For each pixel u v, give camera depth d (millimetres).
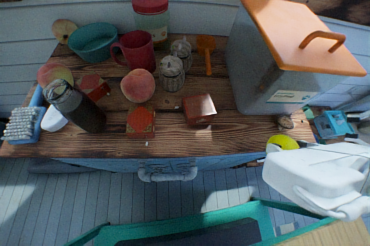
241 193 987
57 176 923
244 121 343
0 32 390
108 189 927
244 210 805
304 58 193
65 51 409
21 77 589
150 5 301
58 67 295
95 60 379
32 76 593
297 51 199
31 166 815
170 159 419
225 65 424
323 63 193
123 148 291
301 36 223
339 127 865
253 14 242
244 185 1014
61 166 865
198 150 303
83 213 842
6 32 393
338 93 912
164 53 427
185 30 476
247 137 325
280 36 213
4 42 423
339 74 197
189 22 449
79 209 849
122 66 392
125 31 458
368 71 689
